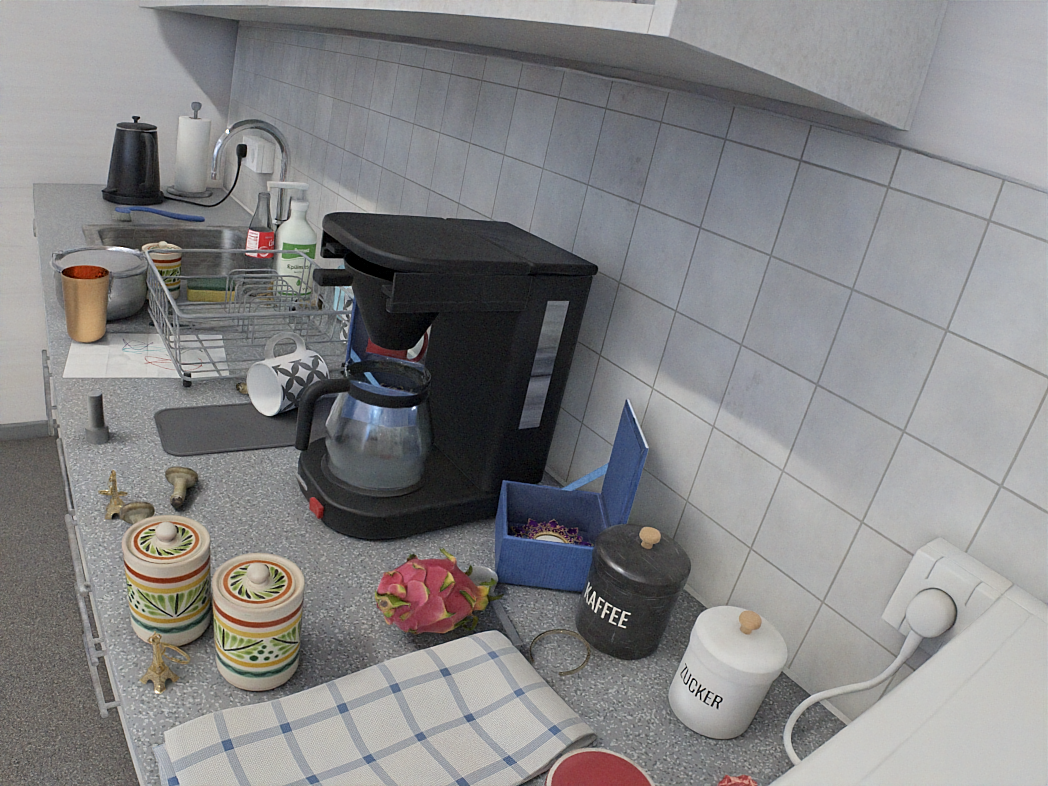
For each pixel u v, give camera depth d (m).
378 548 0.805
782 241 0.716
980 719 0.339
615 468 0.831
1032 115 0.519
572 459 1.009
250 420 0.991
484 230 0.861
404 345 0.790
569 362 0.860
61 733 1.367
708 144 0.776
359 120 1.450
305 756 0.522
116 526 0.726
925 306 0.606
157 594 0.569
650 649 0.732
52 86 1.895
